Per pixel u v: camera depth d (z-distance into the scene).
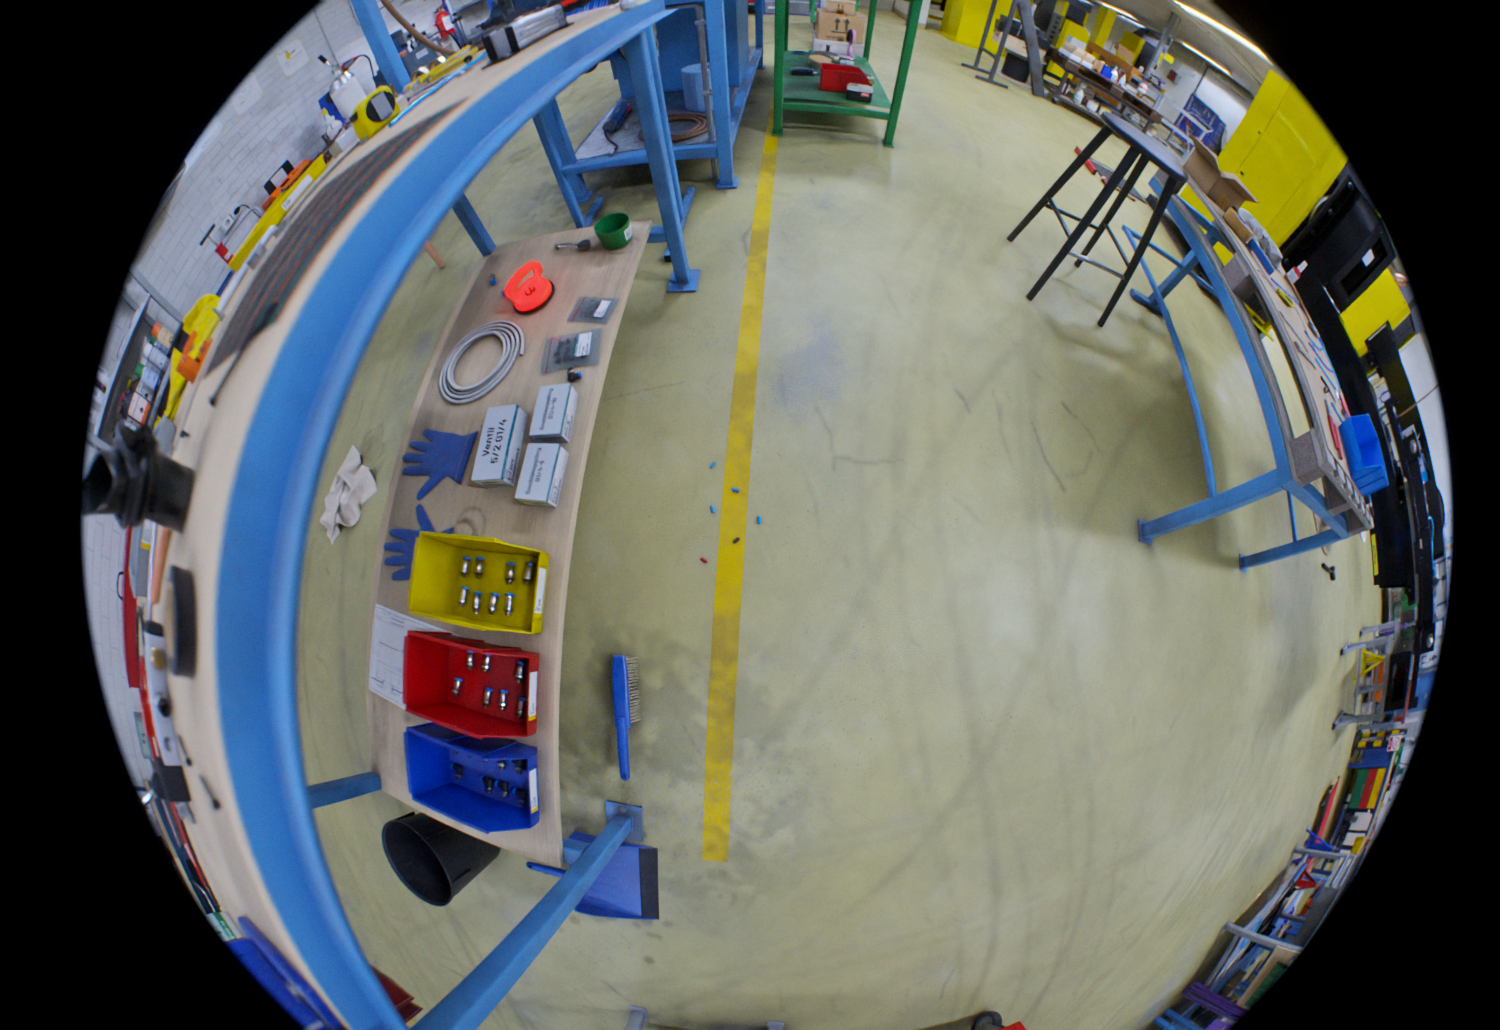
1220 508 0.649
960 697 0.881
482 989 0.182
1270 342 1.327
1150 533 0.929
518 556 0.713
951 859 0.773
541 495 0.699
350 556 0.954
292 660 0.134
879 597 0.941
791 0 2.345
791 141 1.415
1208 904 0.530
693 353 1.097
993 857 0.766
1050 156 1.558
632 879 0.761
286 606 0.107
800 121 1.483
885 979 0.666
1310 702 0.726
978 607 0.932
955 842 0.786
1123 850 0.723
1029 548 0.966
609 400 1.064
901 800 0.822
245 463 0.089
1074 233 0.876
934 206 1.296
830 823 0.811
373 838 0.712
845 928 0.728
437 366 0.834
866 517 0.986
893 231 1.240
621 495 0.999
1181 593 0.925
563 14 0.231
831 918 0.738
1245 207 0.725
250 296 0.126
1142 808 0.758
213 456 0.086
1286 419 0.421
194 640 0.058
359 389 1.116
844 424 1.044
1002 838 0.780
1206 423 1.088
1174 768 0.780
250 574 0.094
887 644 0.915
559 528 0.731
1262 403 0.484
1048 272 1.046
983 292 1.176
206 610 0.065
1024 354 1.115
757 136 1.429
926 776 0.836
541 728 0.641
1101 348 1.141
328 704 0.824
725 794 0.830
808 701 0.885
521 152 1.509
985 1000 0.598
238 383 0.097
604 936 0.706
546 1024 0.549
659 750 0.855
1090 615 0.920
